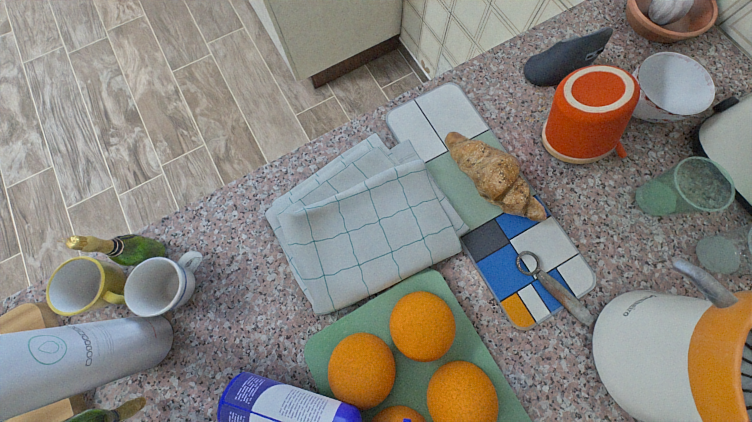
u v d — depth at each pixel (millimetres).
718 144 395
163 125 1456
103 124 1460
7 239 1309
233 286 383
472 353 353
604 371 334
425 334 321
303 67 1339
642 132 438
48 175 1389
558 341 364
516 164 377
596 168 424
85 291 367
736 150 379
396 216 389
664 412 278
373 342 338
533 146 433
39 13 1648
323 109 1474
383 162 415
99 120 1466
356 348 328
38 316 360
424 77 1463
